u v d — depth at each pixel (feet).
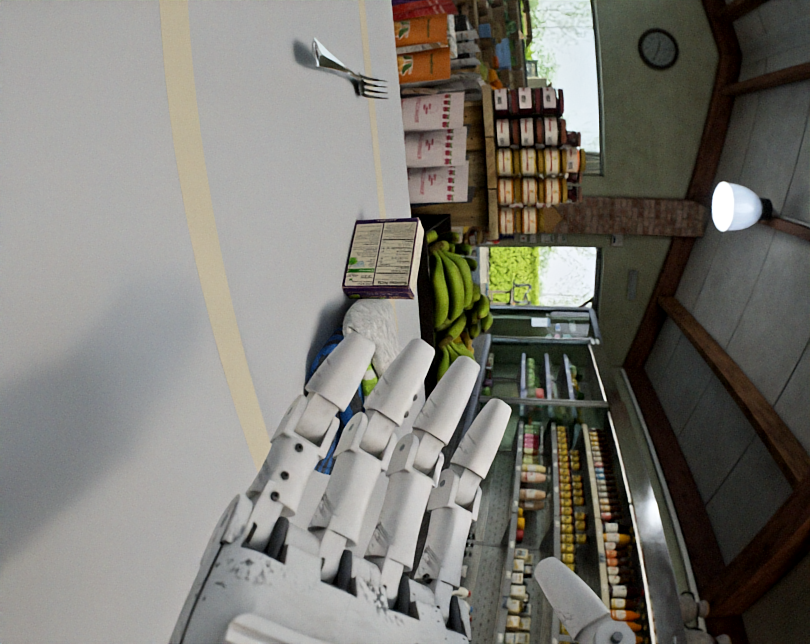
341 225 1.346
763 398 8.547
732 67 11.783
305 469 0.343
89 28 0.426
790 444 6.794
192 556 0.683
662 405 14.742
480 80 4.798
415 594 0.329
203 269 0.744
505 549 9.432
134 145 0.557
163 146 0.617
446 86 4.985
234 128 0.796
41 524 0.400
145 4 0.511
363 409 1.211
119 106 0.515
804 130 7.965
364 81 1.471
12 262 0.384
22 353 0.402
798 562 5.432
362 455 0.384
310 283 1.162
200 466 0.732
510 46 13.413
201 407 0.743
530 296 37.531
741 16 10.188
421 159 2.680
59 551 0.419
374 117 1.592
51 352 0.445
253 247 0.898
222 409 0.804
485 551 9.460
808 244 7.739
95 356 0.517
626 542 7.751
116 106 0.509
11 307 0.386
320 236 1.209
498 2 12.537
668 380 14.821
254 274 0.907
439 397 0.461
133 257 0.582
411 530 0.372
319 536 0.323
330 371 0.392
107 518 0.511
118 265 0.554
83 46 0.426
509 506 10.819
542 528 9.890
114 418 0.546
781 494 6.792
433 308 3.146
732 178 12.287
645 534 6.914
